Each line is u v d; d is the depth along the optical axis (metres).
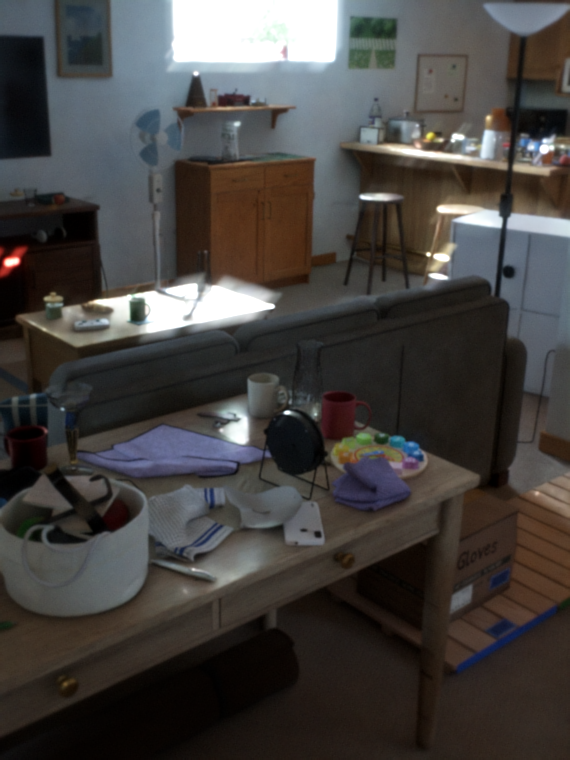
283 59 6.535
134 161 5.986
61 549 1.438
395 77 7.291
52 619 1.506
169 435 2.212
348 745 2.301
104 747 2.118
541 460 3.920
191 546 1.714
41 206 5.329
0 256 5.142
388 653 2.653
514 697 2.484
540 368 4.620
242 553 1.714
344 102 7.016
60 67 5.471
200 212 6.056
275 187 6.271
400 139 6.993
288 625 2.770
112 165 5.891
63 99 5.558
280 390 2.524
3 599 1.557
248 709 2.417
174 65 5.984
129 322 4.112
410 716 2.405
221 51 6.467
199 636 1.662
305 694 2.478
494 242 4.584
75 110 5.627
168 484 1.972
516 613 2.787
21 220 5.595
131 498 1.664
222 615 1.686
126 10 5.664
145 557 1.598
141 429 2.251
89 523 1.539
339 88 6.946
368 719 2.391
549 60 7.801
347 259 7.499
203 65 6.124
